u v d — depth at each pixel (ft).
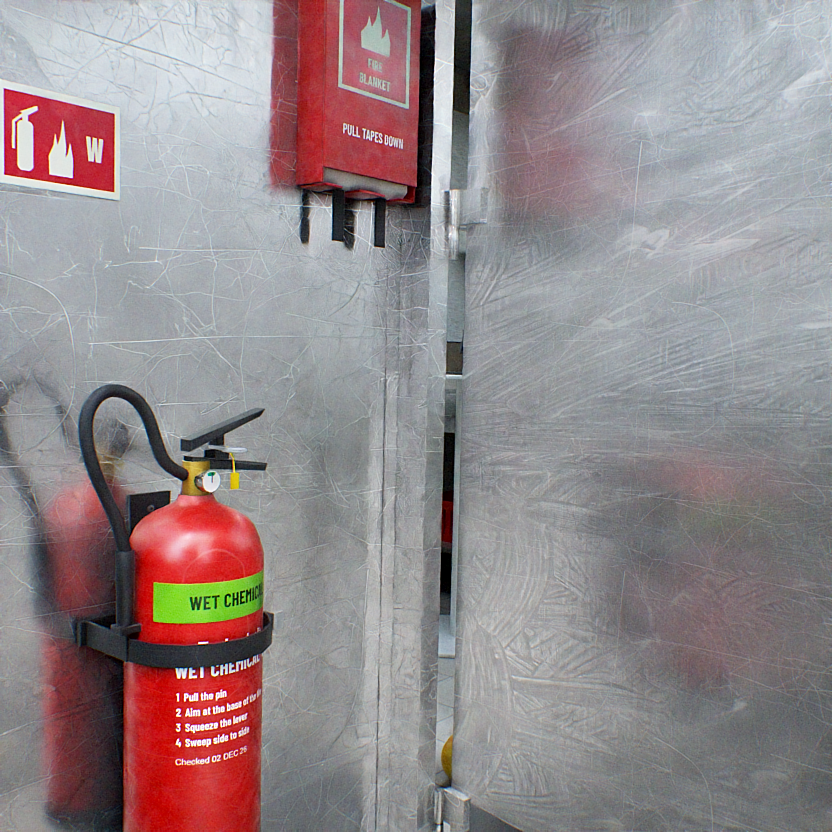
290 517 4.559
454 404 12.326
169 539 3.516
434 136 4.878
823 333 3.532
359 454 4.896
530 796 4.766
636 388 4.200
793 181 3.609
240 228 4.225
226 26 4.101
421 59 4.903
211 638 3.531
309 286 4.561
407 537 5.081
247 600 3.626
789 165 3.620
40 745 3.648
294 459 4.555
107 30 3.678
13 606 3.532
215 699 3.554
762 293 3.720
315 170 4.362
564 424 4.532
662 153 4.065
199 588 3.500
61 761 3.720
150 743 3.551
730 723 3.874
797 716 3.648
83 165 3.625
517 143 4.729
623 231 4.235
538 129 4.618
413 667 5.085
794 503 3.637
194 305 4.064
